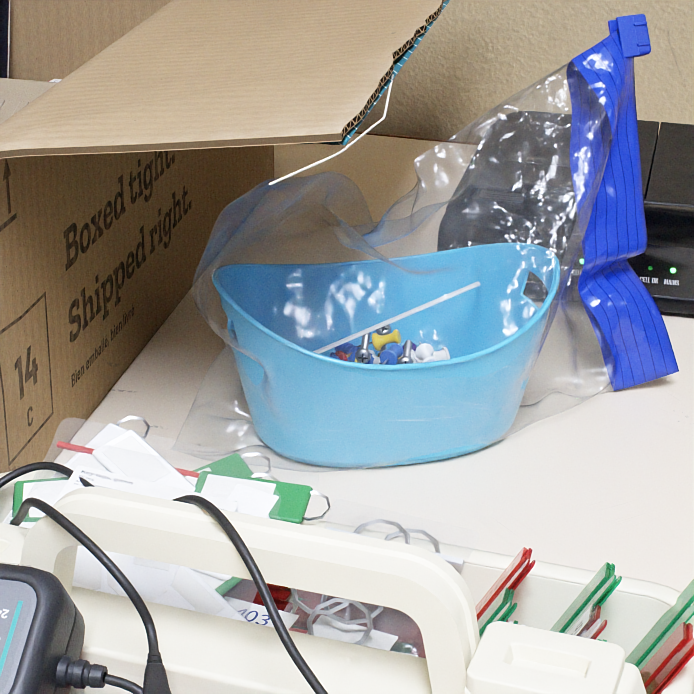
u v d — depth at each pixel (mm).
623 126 1062
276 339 739
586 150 1013
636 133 1049
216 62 742
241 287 809
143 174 865
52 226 748
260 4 853
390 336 803
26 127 668
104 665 542
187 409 837
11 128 672
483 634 519
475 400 769
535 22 1214
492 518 746
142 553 528
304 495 625
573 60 1218
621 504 759
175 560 525
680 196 944
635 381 876
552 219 940
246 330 752
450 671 508
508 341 754
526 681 496
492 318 843
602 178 964
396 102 1267
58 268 760
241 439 809
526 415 838
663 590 585
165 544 524
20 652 497
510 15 1217
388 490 767
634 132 1051
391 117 1273
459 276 847
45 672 499
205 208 986
